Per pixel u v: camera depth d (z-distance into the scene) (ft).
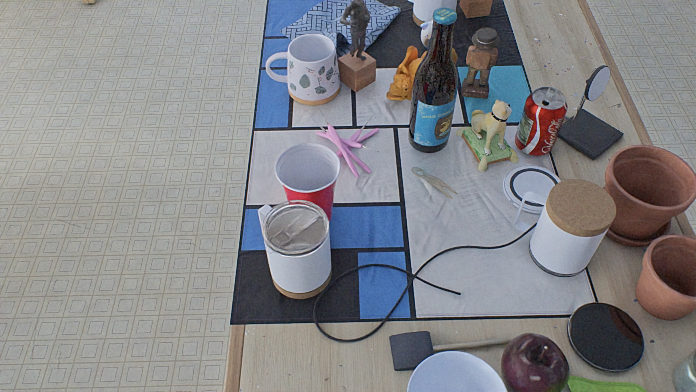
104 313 5.873
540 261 2.826
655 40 8.444
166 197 6.779
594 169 3.249
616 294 2.769
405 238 2.978
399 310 2.730
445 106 3.059
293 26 4.081
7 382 5.448
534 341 2.326
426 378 2.425
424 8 3.935
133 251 6.326
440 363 2.426
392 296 2.775
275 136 3.435
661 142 7.210
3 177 7.001
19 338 5.718
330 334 2.663
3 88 7.990
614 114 3.514
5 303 5.957
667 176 2.911
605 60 3.823
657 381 2.510
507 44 3.935
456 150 3.347
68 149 7.270
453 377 2.454
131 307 5.910
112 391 5.382
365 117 3.523
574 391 2.433
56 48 8.515
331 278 2.840
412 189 3.175
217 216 6.601
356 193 3.163
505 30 4.030
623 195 2.714
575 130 3.393
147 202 6.738
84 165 7.102
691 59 8.173
